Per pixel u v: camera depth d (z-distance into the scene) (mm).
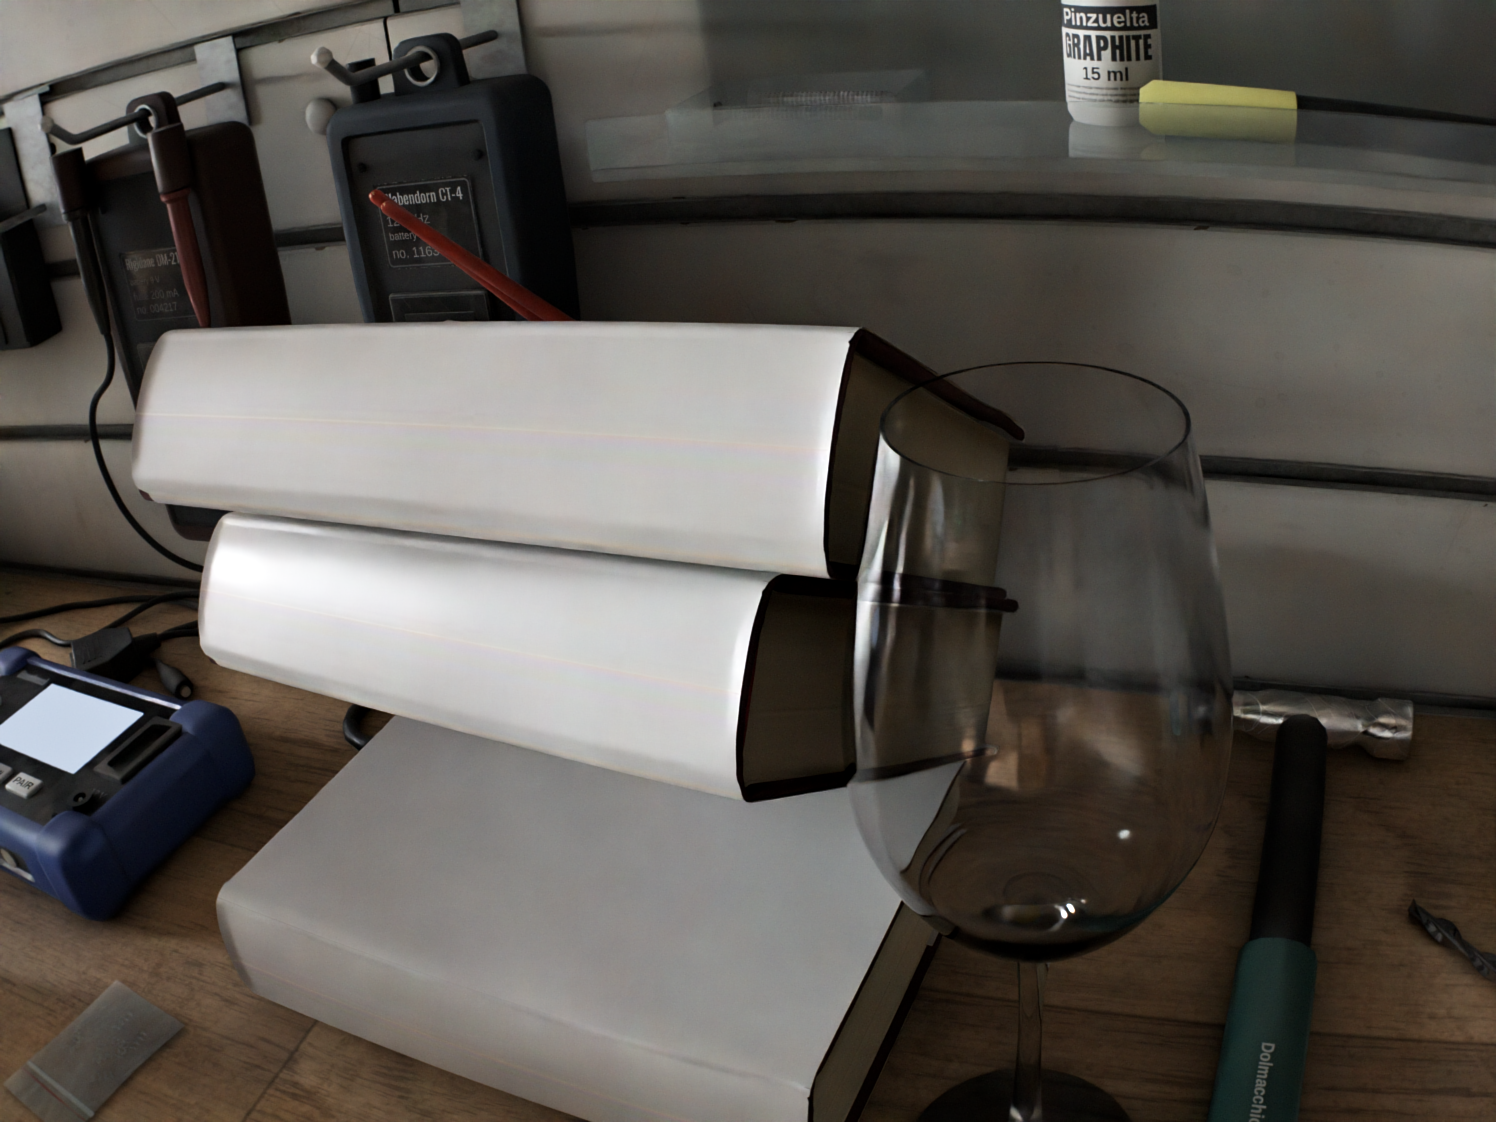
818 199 482
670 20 450
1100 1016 388
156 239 493
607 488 275
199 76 524
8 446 704
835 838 401
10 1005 423
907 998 402
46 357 652
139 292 511
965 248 463
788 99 415
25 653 581
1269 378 449
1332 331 431
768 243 487
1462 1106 330
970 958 418
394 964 371
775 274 493
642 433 272
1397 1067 348
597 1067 347
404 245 457
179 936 457
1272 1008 356
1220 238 429
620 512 274
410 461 297
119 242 501
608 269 514
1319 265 421
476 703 327
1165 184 426
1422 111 322
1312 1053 360
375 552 356
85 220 490
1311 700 480
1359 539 468
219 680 621
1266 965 372
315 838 423
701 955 362
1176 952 407
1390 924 400
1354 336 429
